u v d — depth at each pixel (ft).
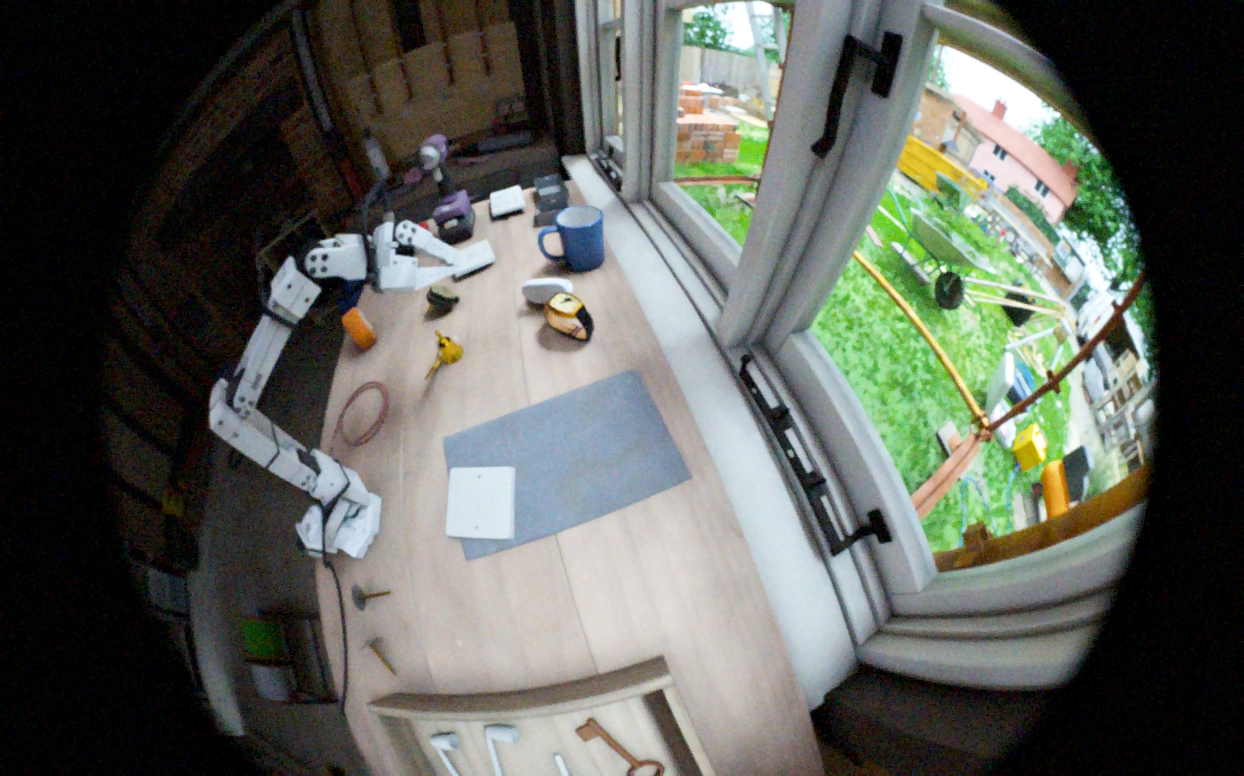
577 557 0.964
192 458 2.841
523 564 0.945
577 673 0.745
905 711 0.315
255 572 2.282
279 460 0.532
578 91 2.433
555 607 0.870
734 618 0.836
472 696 0.637
